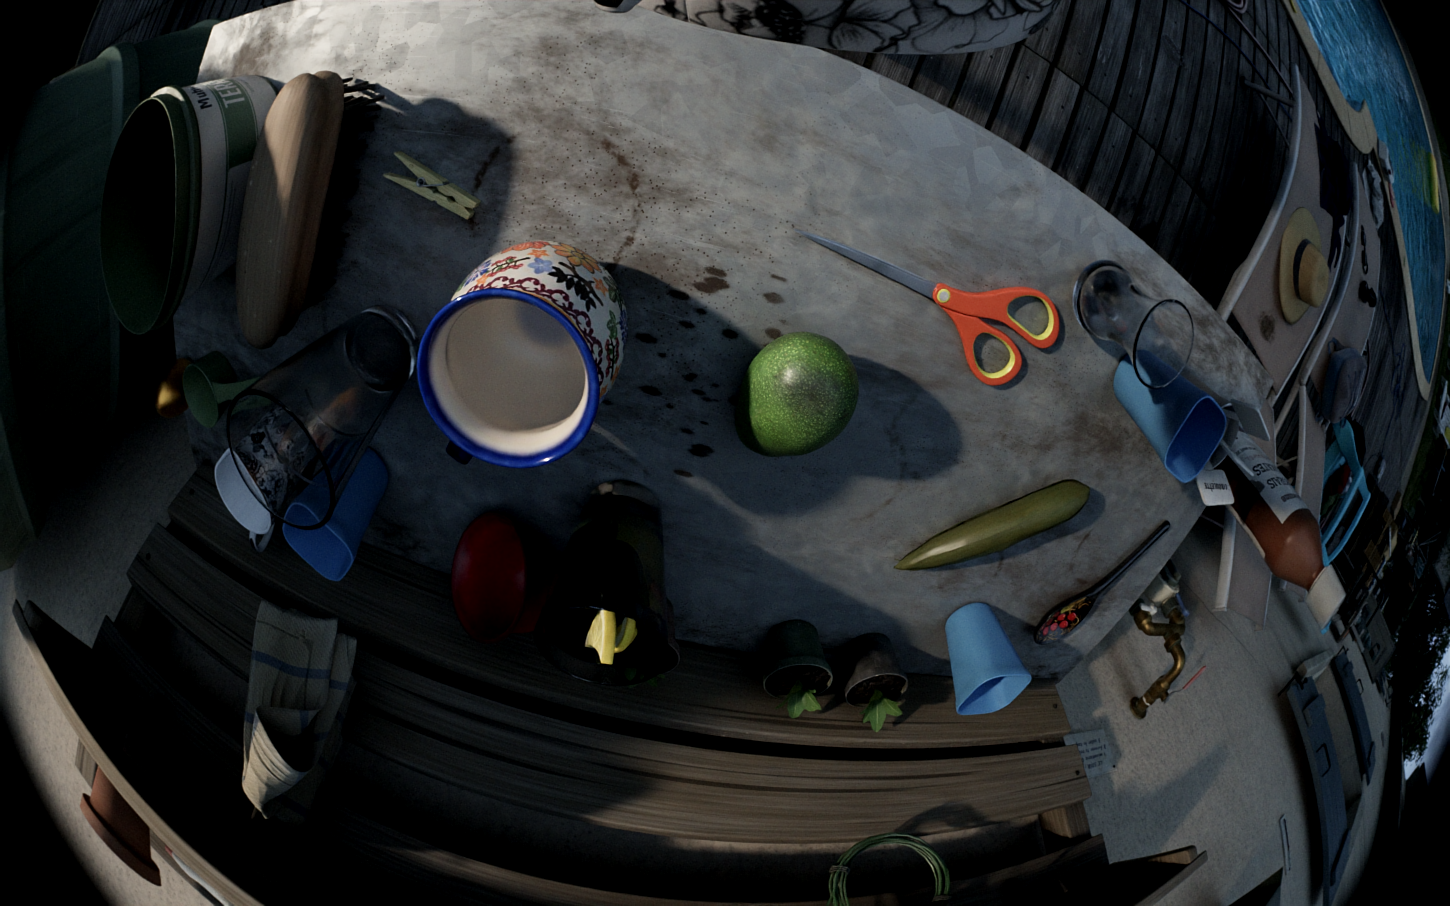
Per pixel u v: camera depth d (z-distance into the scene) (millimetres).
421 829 313
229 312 322
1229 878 277
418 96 264
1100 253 324
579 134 289
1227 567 757
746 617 495
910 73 966
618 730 488
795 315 352
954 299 338
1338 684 940
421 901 207
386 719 323
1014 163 296
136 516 342
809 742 459
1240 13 599
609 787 357
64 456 174
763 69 272
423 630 407
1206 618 1047
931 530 448
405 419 384
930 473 418
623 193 310
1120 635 871
